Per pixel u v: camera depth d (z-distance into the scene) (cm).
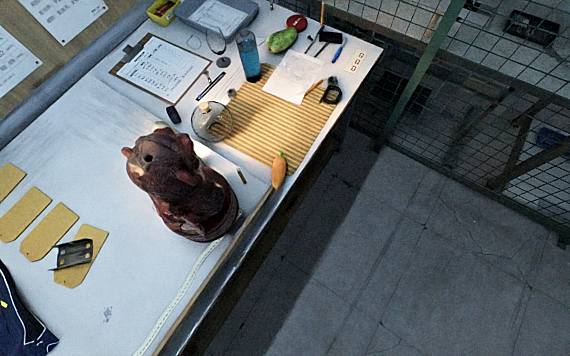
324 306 140.6
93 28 101.6
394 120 143.5
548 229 150.0
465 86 141.4
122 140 86.7
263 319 139.6
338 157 172.2
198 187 56.7
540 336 131.5
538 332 132.1
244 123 93.1
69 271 71.8
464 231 151.6
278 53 104.7
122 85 102.2
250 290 145.1
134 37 111.5
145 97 99.6
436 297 139.8
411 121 179.7
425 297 140.1
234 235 73.7
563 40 104.6
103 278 71.0
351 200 161.2
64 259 72.8
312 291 143.5
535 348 129.7
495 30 108.1
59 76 101.2
